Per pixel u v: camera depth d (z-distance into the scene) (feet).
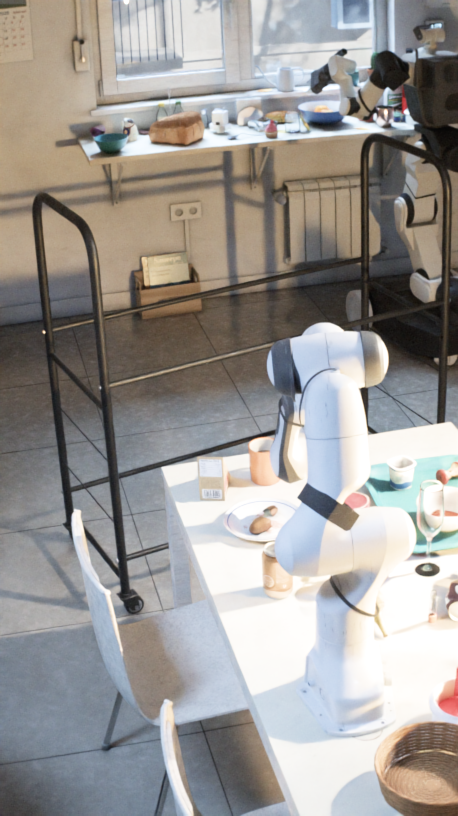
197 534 9.339
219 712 8.922
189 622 9.997
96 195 19.103
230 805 9.960
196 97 18.915
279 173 19.647
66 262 19.469
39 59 17.940
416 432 10.643
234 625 8.283
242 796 10.054
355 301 18.631
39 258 12.211
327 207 19.653
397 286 18.682
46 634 12.242
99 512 14.347
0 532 14.026
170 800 10.042
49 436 16.118
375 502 9.498
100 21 18.152
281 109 19.179
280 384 7.215
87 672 11.670
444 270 12.686
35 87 18.117
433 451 10.325
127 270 19.772
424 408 16.362
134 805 9.998
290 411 7.924
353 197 19.680
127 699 8.850
